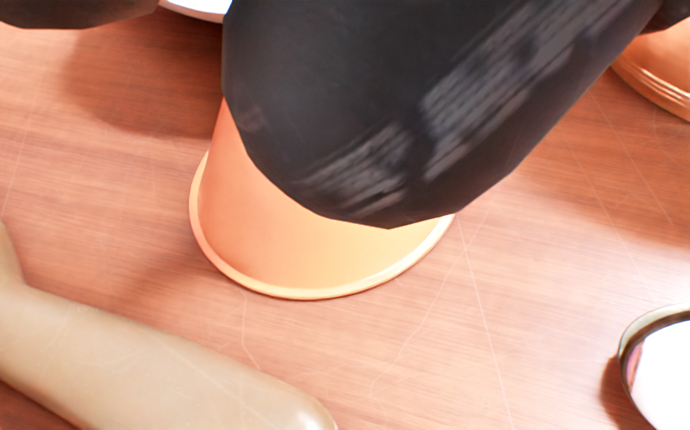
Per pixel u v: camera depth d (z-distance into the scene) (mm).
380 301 181
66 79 256
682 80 189
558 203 192
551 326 170
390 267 185
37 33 276
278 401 149
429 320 176
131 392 155
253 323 183
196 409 151
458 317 175
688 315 126
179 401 152
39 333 168
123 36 267
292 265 182
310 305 183
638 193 190
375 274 184
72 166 228
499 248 186
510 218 191
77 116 243
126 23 272
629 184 192
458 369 167
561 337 168
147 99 243
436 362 169
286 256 181
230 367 157
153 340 163
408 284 183
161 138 230
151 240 204
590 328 168
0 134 243
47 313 172
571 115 210
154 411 152
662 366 125
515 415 158
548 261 181
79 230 211
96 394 157
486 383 164
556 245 184
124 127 236
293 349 176
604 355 164
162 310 189
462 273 183
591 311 171
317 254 180
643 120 205
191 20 267
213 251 196
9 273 185
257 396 151
